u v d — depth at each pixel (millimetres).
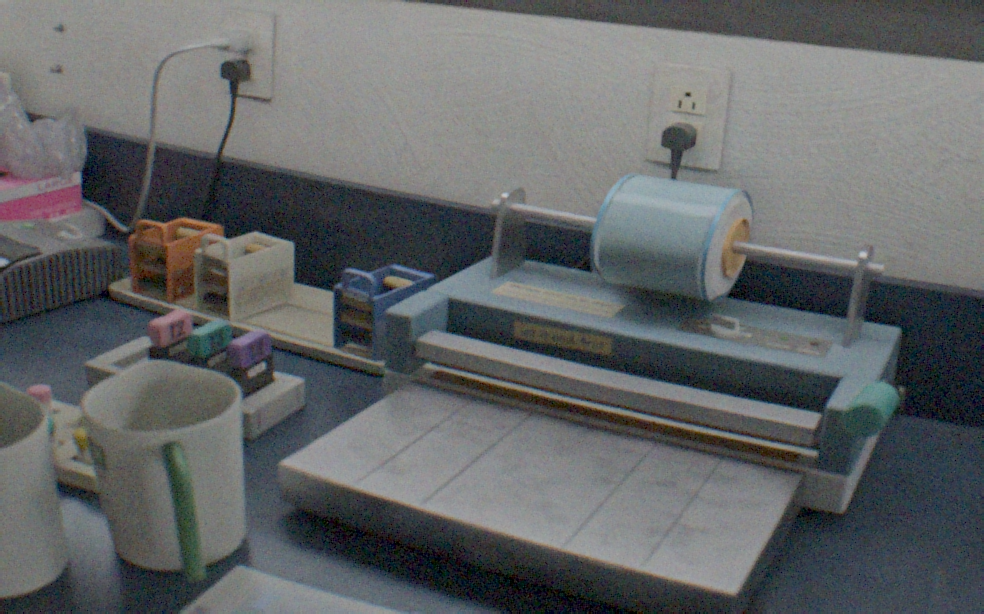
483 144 974
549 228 939
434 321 799
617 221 793
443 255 978
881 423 544
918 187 852
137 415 594
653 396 709
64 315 882
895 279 855
